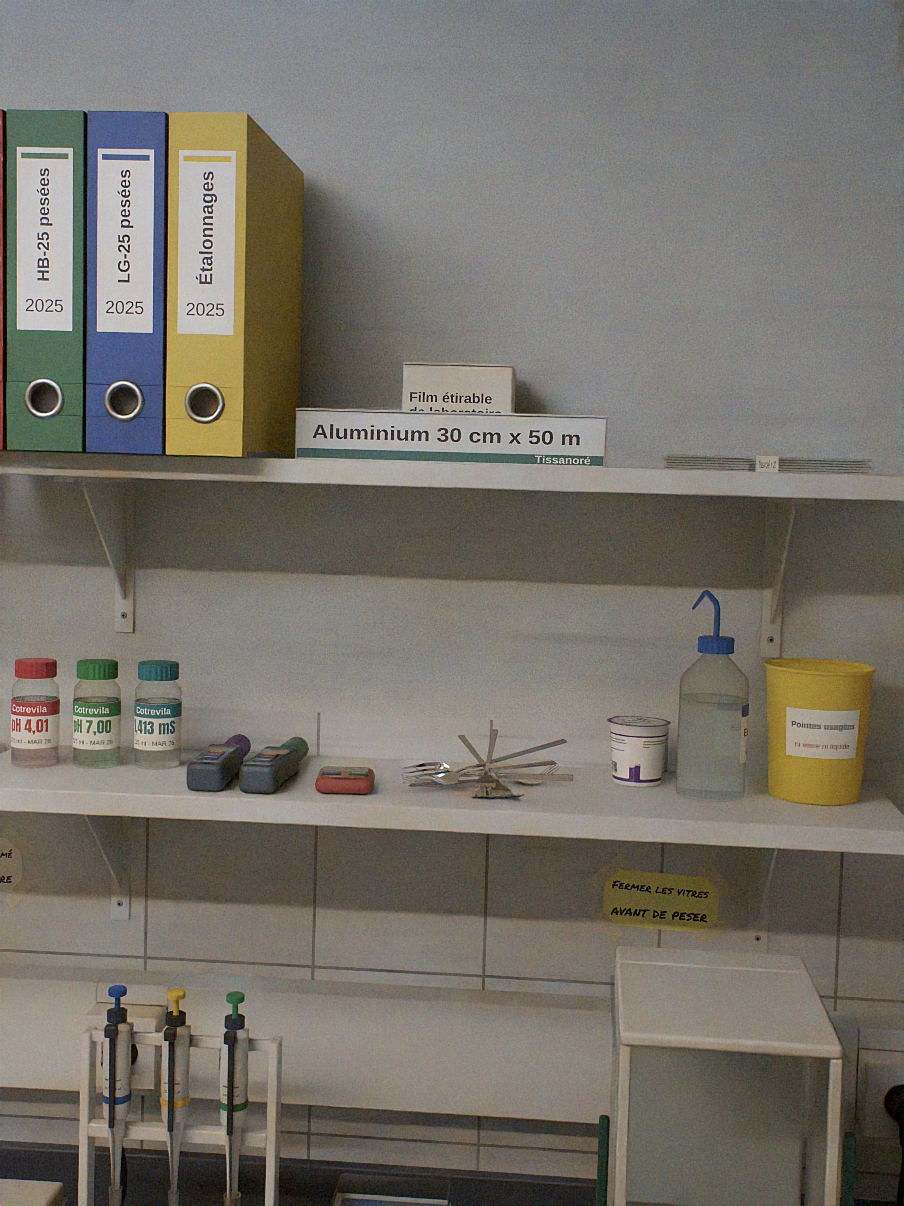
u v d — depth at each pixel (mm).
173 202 1460
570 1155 1799
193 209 1459
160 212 1462
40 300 1479
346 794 1577
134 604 1792
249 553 1777
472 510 1750
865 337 1698
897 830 1490
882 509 1710
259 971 1815
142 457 1525
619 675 1750
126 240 1467
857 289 1694
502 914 1784
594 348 1724
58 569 1798
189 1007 1773
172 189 1460
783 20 1679
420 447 1558
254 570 1778
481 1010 1744
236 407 1470
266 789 1560
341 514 1764
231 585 1782
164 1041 1598
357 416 1562
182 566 1785
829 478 1468
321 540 1768
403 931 1796
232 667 1789
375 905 1796
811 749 1584
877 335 1696
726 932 1763
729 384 1714
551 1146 1800
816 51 1679
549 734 1763
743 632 1734
